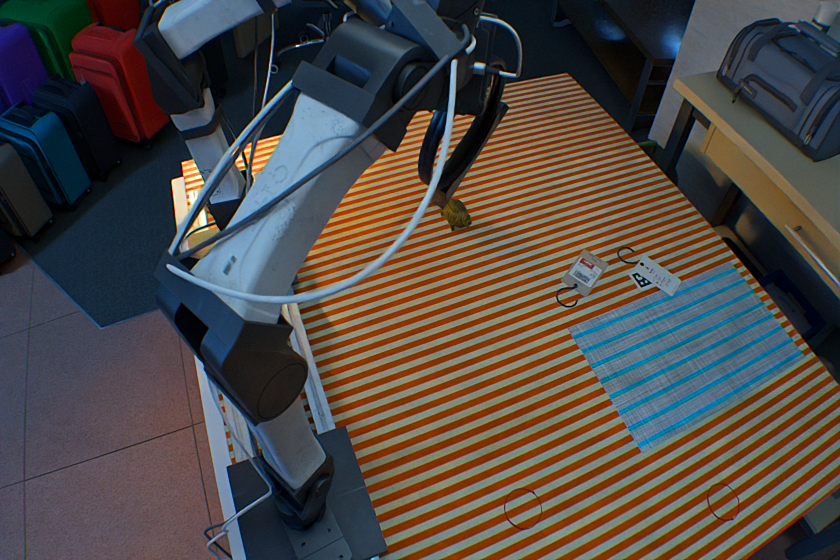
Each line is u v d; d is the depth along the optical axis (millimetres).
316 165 371
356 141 364
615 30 2922
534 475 820
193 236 1060
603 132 1351
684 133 1427
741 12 1641
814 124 1099
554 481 814
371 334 973
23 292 1931
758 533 751
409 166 1247
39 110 1942
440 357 946
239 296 329
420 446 848
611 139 1334
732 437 852
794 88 1121
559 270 1069
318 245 1097
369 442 851
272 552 710
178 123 753
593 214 1167
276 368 417
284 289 407
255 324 364
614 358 946
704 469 820
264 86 2761
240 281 371
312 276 1049
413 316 997
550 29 3217
